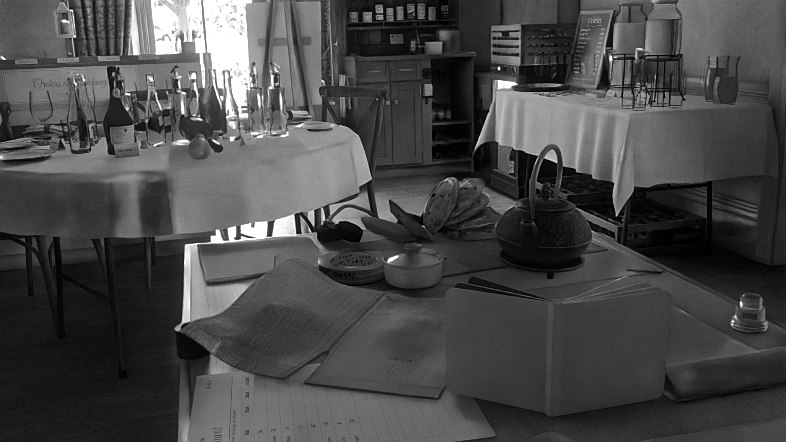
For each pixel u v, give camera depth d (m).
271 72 2.845
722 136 3.424
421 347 0.932
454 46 6.028
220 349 0.913
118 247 4.024
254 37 4.227
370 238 1.446
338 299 1.060
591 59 4.575
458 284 0.808
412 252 1.147
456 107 6.394
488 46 6.537
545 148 1.174
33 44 5.651
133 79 3.817
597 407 0.781
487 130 4.813
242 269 1.266
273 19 4.185
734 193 3.832
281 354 0.919
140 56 3.800
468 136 6.171
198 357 0.932
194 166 2.298
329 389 0.841
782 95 3.436
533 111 4.240
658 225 3.766
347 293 1.088
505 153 5.465
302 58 4.321
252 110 2.864
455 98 6.398
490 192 5.394
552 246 1.156
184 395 0.839
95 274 3.799
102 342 2.948
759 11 3.550
